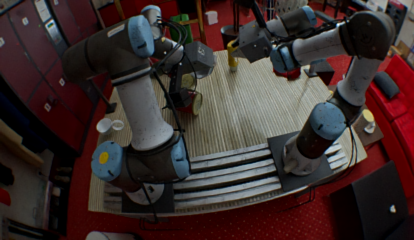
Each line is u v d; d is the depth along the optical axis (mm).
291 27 368
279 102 654
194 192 472
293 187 406
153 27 351
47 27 905
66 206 1103
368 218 572
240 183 478
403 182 765
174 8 2976
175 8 2980
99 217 1093
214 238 1013
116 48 199
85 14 1493
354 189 719
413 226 273
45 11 804
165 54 390
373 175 729
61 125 1226
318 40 247
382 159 1134
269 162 468
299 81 722
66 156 1482
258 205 1143
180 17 1490
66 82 1344
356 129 906
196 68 492
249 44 399
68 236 898
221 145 563
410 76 909
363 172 1120
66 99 1342
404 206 493
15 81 598
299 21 349
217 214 1131
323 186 1143
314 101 642
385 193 625
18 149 641
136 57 221
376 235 477
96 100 1965
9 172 455
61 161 1459
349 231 662
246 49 413
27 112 794
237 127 601
